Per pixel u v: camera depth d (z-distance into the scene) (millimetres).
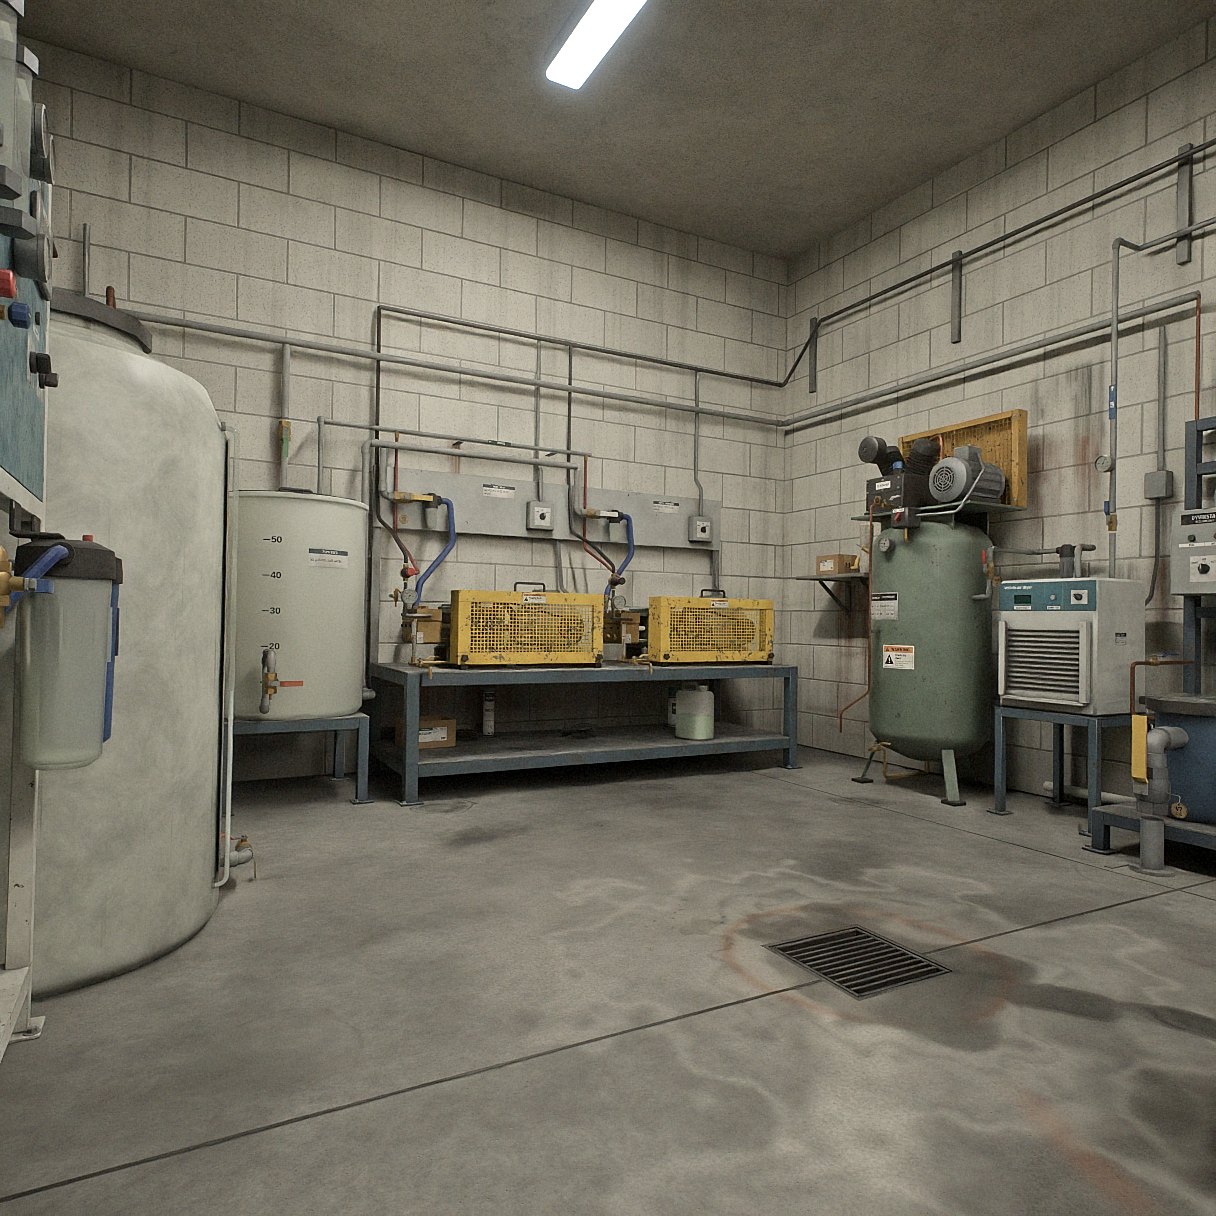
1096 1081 1331
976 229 3886
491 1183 1065
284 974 1671
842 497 4618
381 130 3787
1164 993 1657
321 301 3746
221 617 1944
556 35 3156
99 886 1609
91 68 3329
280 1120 1192
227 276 3560
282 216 3669
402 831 2789
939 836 2841
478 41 3197
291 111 3660
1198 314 2973
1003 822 3062
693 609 4033
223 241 3554
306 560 3095
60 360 1583
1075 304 3452
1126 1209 1043
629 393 4525
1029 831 2935
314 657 3112
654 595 4598
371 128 3773
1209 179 3022
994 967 1762
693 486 4728
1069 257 3481
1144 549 3186
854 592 4522
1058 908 2139
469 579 4077
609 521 4333
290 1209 1016
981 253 3859
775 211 4465
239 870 2343
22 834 1419
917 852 2636
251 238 3607
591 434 4410
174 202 3466
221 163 3552
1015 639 3168
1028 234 3650
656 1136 1166
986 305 3828
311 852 2529
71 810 1572
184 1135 1156
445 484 3959
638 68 3335
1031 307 3628
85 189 3315
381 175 3880
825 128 3717
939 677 3409
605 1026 1476
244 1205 1022
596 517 4279
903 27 3091
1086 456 3395
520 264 4217
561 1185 1063
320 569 3127
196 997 1568
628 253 4526
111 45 3269
